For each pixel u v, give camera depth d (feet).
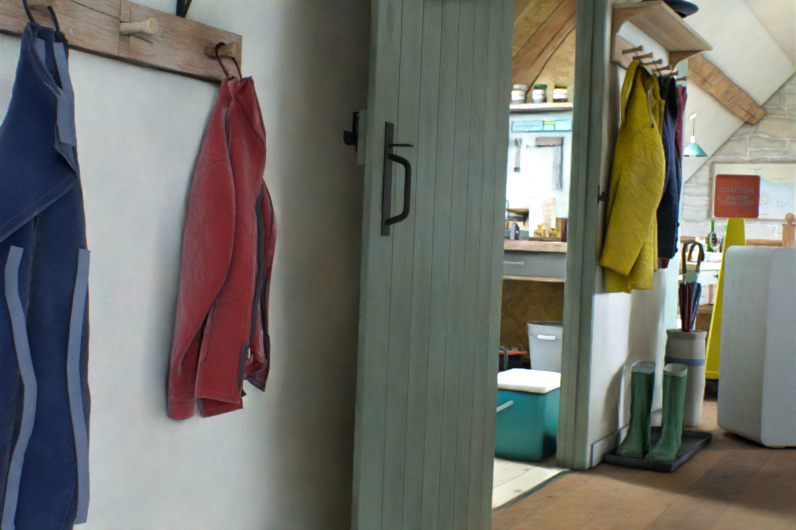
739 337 14.174
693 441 13.887
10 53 4.416
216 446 5.841
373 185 6.109
